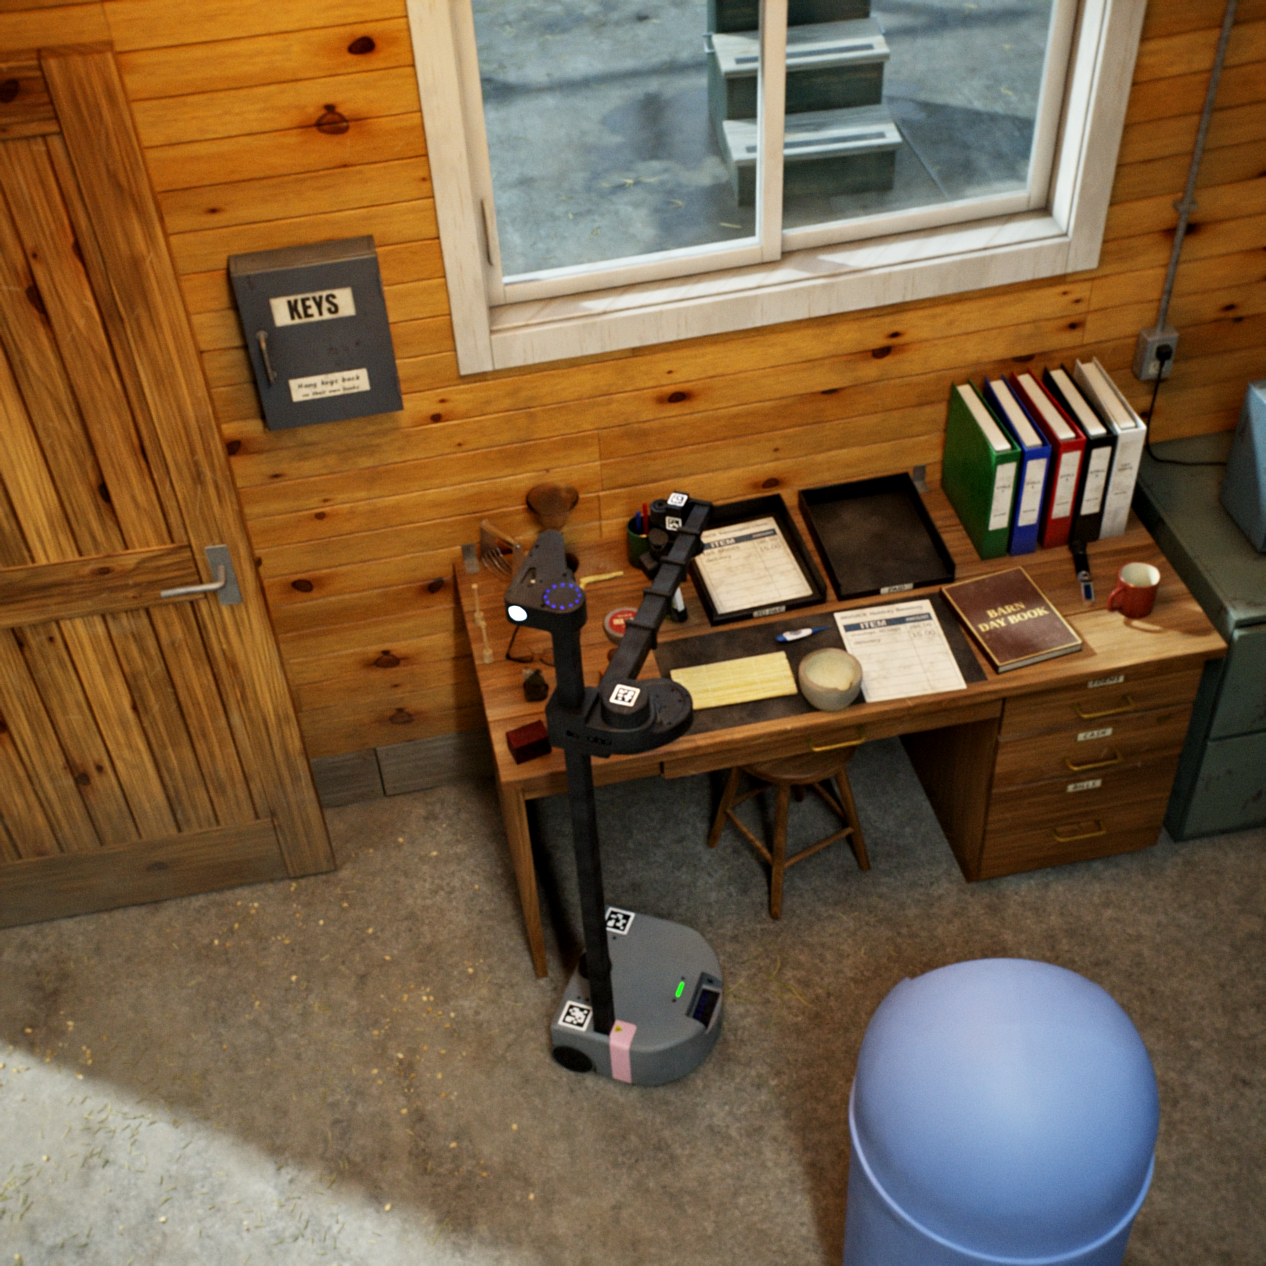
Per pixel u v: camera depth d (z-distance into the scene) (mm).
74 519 3378
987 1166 2562
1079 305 3764
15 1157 3729
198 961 4060
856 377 3771
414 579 3907
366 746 4244
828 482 3965
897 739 4442
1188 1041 3777
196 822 4027
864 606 3718
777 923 4047
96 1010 3980
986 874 4007
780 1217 3531
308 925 4116
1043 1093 2552
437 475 3720
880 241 3644
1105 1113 2569
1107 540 3828
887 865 4153
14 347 3102
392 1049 3859
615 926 3868
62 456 3275
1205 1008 3834
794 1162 3614
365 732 4210
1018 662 3550
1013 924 4013
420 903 4144
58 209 2939
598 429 3729
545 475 3780
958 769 3995
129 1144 3730
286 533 3745
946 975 2709
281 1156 3689
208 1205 3621
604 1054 3695
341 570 3846
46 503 3342
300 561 3805
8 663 3601
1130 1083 2609
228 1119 3759
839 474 3953
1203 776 3963
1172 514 3893
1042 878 4103
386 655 4050
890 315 3679
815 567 3737
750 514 3943
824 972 3943
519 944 4042
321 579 3852
